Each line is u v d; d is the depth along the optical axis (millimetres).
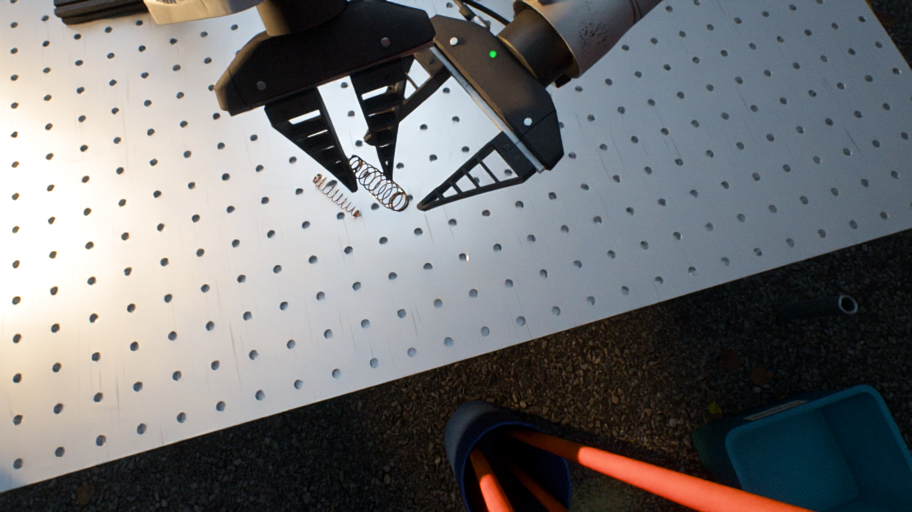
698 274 689
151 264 696
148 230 712
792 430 1351
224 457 1342
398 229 711
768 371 1403
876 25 819
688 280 686
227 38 815
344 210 720
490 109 369
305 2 283
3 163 746
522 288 684
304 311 675
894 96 776
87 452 621
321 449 1347
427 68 378
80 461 618
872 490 1261
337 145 349
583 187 743
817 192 726
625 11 337
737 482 1176
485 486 606
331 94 781
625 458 552
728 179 733
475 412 1143
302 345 661
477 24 371
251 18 827
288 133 341
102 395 653
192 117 769
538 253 699
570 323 668
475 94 374
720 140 753
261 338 664
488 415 1034
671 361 1415
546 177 735
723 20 823
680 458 1336
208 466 1335
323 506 1304
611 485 1314
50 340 664
